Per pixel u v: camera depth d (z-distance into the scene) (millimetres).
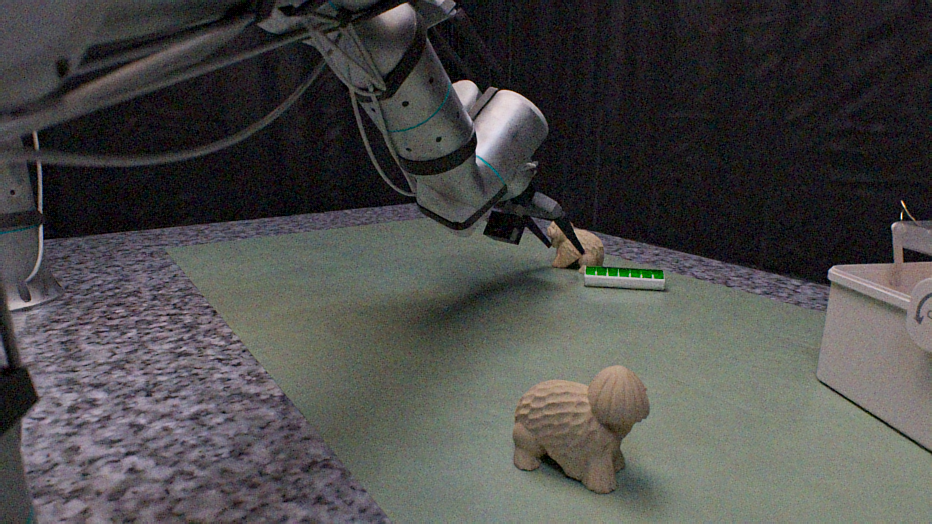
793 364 737
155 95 1440
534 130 839
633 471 518
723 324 871
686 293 1014
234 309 915
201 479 503
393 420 598
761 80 1122
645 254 1283
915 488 499
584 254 1124
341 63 592
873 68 973
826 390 670
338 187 1770
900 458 541
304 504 472
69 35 195
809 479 509
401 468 519
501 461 530
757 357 757
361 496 483
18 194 896
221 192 1578
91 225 1428
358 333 824
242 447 550
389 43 583
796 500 482
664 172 1315
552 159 1633
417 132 677
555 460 533
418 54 607
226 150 1568
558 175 1627
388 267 1159
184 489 490
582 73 1480
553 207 1018
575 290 1025
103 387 663
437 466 522
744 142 1161
